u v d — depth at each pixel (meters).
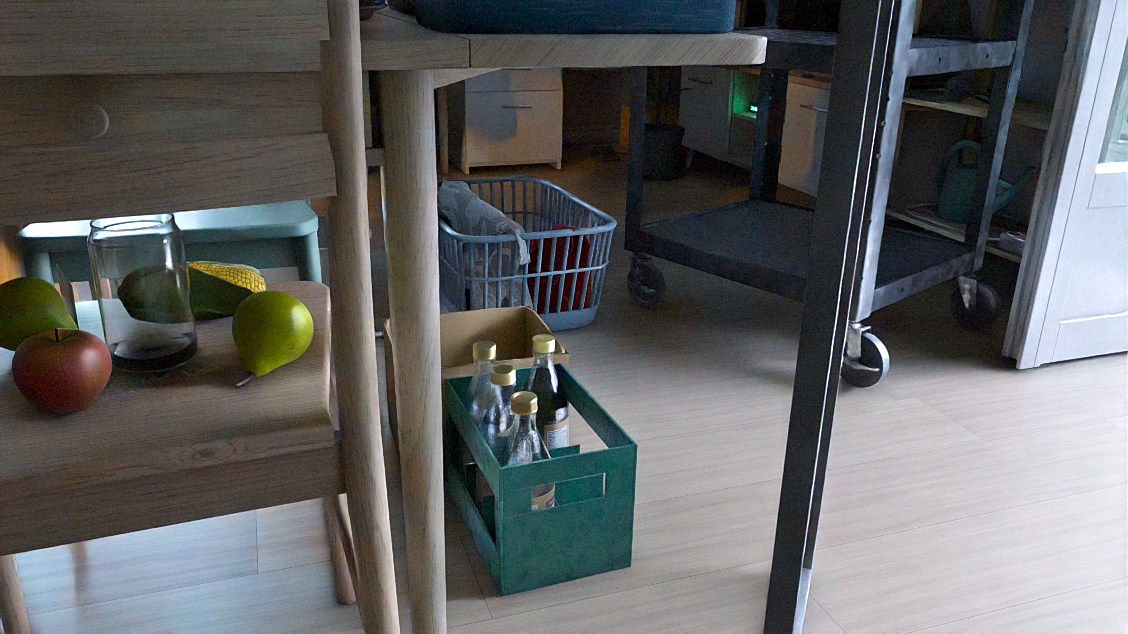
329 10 0.562
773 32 2.245
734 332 2.126
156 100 0.719
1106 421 1.722
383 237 2.845
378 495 0.737
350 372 0.693
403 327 0.852
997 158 2.032
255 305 0.769
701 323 2.178
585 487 1.314
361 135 0.617
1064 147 1.749
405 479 0.919
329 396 0.858
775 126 2.500
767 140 2.531
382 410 1.715
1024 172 2.716
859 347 1.809
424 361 0.872
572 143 4.497
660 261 2.652
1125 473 1.539
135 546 1.297
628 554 1.261
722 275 2.039
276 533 1.333
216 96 0.732
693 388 1.830
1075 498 1.461
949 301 2.360
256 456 0.689
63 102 0.698
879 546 1.327
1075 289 1.923
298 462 0.719
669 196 3.451
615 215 3.159
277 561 1.269
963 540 1.345
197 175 0.573
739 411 1.736
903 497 1.455
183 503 0.695
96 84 0.701
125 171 0.553
